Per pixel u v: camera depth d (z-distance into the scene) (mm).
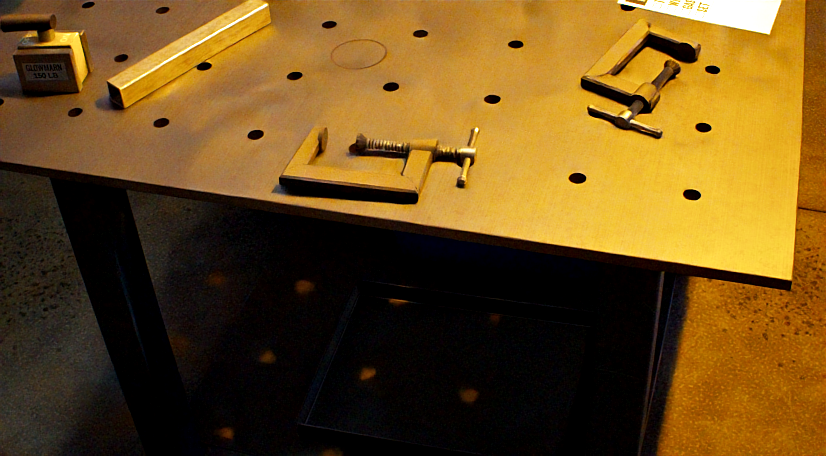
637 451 1283
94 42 1256
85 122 1139
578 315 1754
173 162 1078
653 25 1177
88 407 1983
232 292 2184
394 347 1757
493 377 1699
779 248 940
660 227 969
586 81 1121
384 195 1014
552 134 1074
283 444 1631
